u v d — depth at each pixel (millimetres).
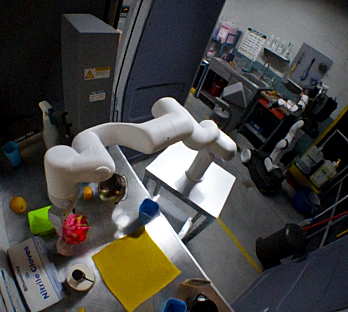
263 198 2281
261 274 1496
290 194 2489
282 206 2278
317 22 1868
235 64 3103
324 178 2157
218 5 1112
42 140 799
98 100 646
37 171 690
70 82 651
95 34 458
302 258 1130
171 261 618
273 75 2754
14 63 627
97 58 522
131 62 1104
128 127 463
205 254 1604
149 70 1234
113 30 499
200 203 964
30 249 447
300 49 2223
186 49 1290
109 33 481
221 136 747
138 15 878
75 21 509
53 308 404
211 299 551
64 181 353
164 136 469
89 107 644
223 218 1923
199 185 1044
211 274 1483
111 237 618
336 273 650
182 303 459
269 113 3044
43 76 776
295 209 2308
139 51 1063
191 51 1337
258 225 1973
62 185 356
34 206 594
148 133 449
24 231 524
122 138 490
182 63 1382
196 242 1666
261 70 2893
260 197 2278
